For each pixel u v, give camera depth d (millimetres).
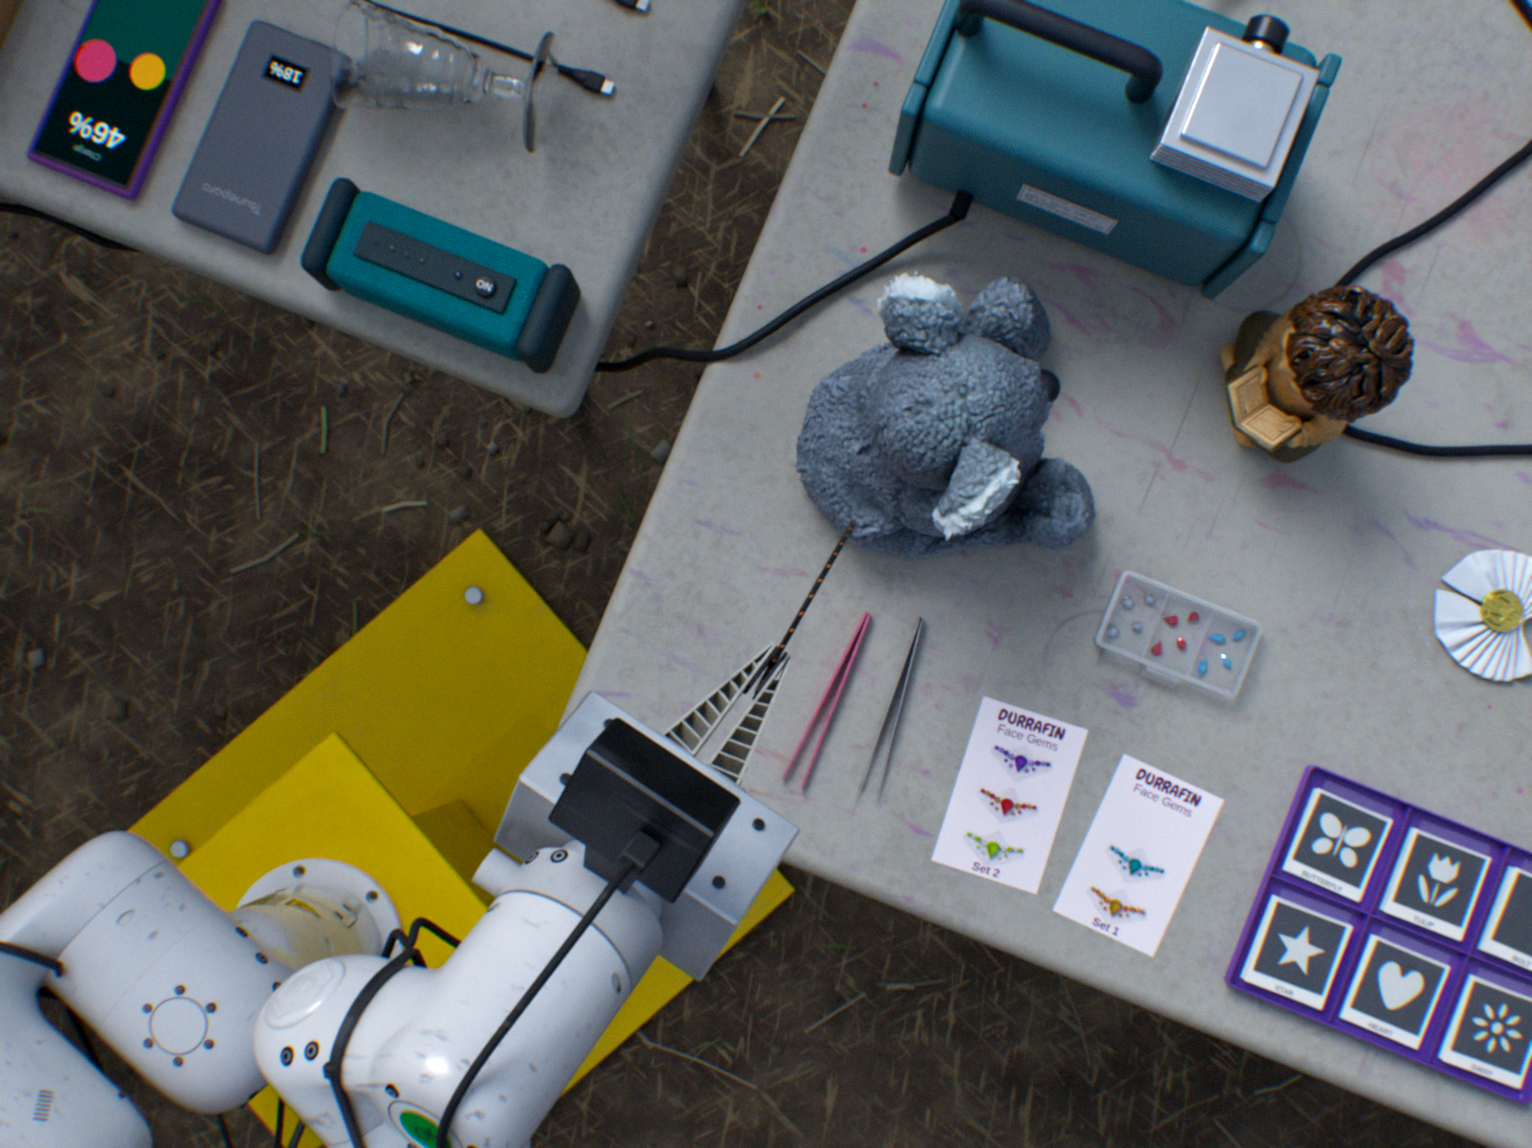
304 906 1239
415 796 1937
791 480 1225
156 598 1961
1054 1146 1929
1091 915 1208
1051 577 1221
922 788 1214
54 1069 1018
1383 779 1214
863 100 1239
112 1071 1933
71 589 1961
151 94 1227
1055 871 1211
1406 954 1199
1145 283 1233
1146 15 1093
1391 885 1205
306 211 1235
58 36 1241
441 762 1939
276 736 1940
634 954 848
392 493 1967
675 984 1926
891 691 1217
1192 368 1229
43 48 1241
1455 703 1217
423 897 1361
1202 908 1209
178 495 1967
